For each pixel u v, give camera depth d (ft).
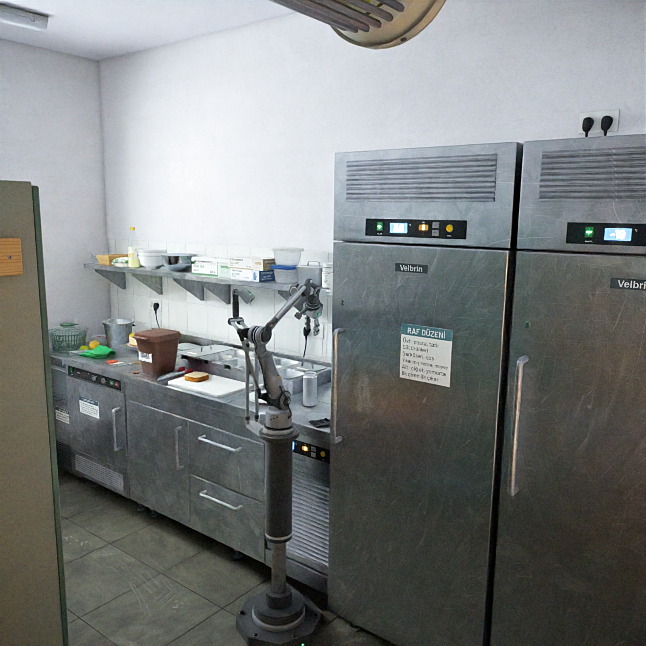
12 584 3.486
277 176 11.614
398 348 7.365
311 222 11.259
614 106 7.959
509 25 8.636
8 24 11.759
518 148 6.246
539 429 6.430
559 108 8.374
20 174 13.413
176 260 12.598
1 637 3.472
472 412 6.877
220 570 10.369
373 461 7.817
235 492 10.002
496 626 7.047
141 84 13.690
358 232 7.514
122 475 11.990
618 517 6.056
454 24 9.120
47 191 13.929
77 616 9.157
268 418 8.348
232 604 9.475
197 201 13.069
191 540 11.303
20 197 3.264
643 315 5.681
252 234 12.210
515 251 6.558
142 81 13.656
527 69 8.565
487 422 6.782
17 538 3.477
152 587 9.875
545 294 6.208
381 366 7.550
